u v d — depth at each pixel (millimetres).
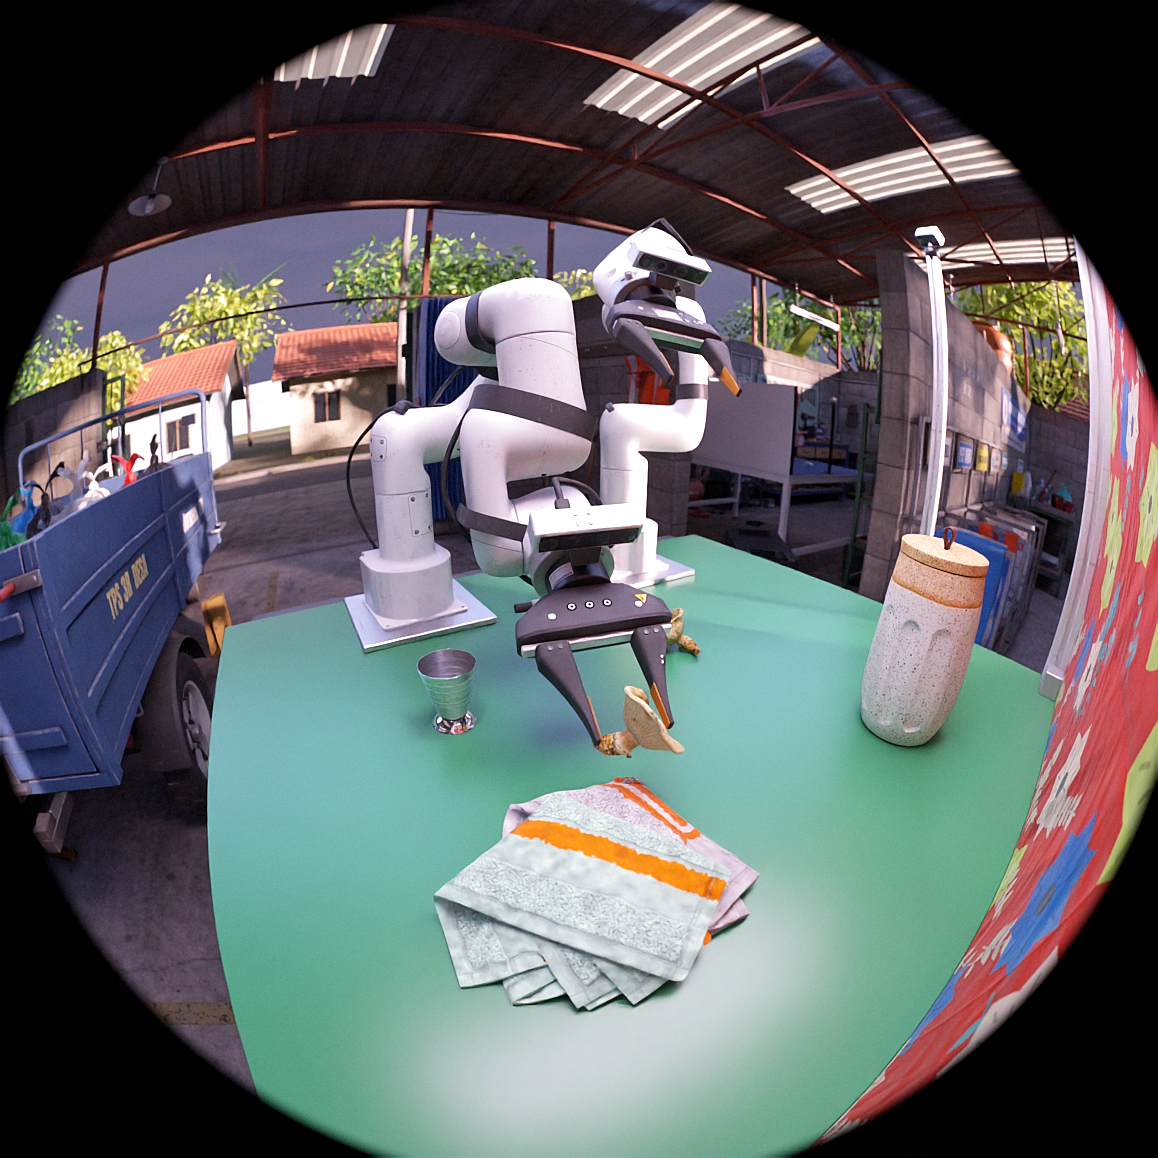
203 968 627
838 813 344
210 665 2042
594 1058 170
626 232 4183
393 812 351
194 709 1242
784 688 532
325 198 2796
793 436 2887
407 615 650
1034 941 88
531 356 416
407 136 2255
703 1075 152
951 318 1812
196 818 1124
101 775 451
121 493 715
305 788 360
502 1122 122
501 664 584
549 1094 144
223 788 335
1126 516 209
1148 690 93
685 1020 192
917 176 2320
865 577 2070
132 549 764
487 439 425
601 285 511
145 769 1244
